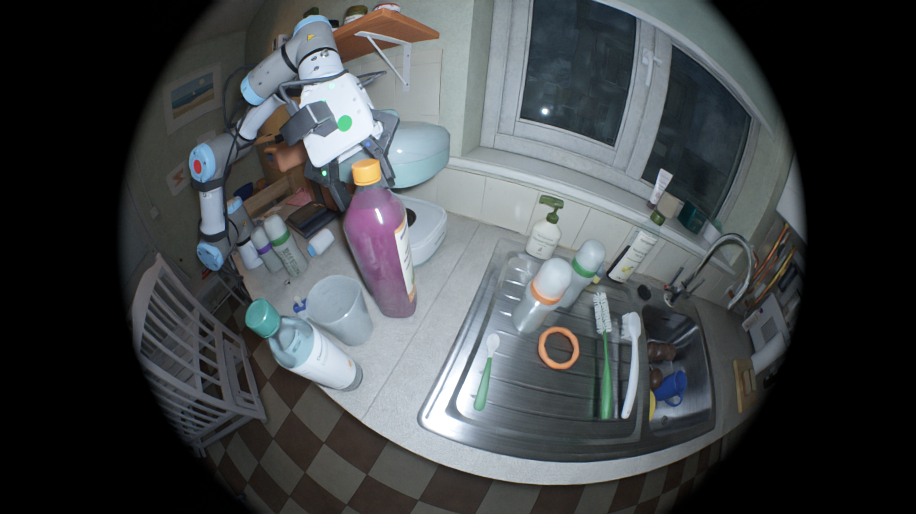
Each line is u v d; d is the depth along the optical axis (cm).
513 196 51.9
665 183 35.9
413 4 24.9
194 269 57.7
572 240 51.9
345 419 65.0
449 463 15.4
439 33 30.0
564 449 15.6
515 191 50.8
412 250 39.9
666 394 21.7
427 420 20.7
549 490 35.2
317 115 11.9
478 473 14.0
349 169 29.1
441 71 37.7
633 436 13.2
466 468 14.8
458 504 33.3
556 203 39.9
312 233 49.2
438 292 40.2
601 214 43.6
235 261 36.3
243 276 33.3
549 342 32.4
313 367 13.8
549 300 26.6
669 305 35.5
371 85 44.5
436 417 21.2
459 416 21.8
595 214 44.4
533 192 48.8
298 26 8.6
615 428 16.2
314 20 9.2
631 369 23.1
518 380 26.9
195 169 9.6
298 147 36.2
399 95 44.6
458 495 38.4
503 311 37.7
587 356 29.2
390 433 18.2
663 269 41.3
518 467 14.4
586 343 31.5
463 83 38.3
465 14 25.4
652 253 41.2
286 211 60.0
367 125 17.8
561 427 19.3
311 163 19.8
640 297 39.1
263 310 10.1
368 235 20.6
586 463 12.4
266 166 110.8
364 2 24.3
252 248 35.4
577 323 35.4
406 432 18.8
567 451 15.1
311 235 49.1
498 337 32.2
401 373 26.5
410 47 34.1
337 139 17.8
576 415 20.5
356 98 16.3
